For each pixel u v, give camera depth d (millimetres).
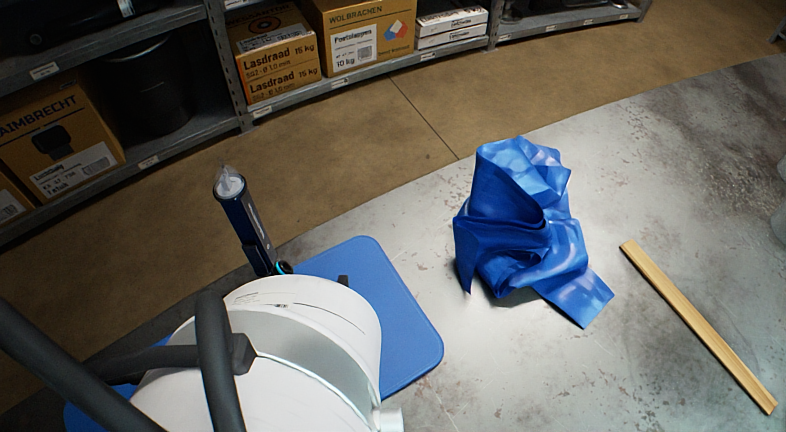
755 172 709
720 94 803
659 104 712
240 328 97
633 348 470
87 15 696
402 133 1631
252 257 319
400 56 1716
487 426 381
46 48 660
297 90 1450
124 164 1049
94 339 868
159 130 1128
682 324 507
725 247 594
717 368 494
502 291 438
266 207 1285
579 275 480
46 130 756
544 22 2202
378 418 125
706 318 523
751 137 761
